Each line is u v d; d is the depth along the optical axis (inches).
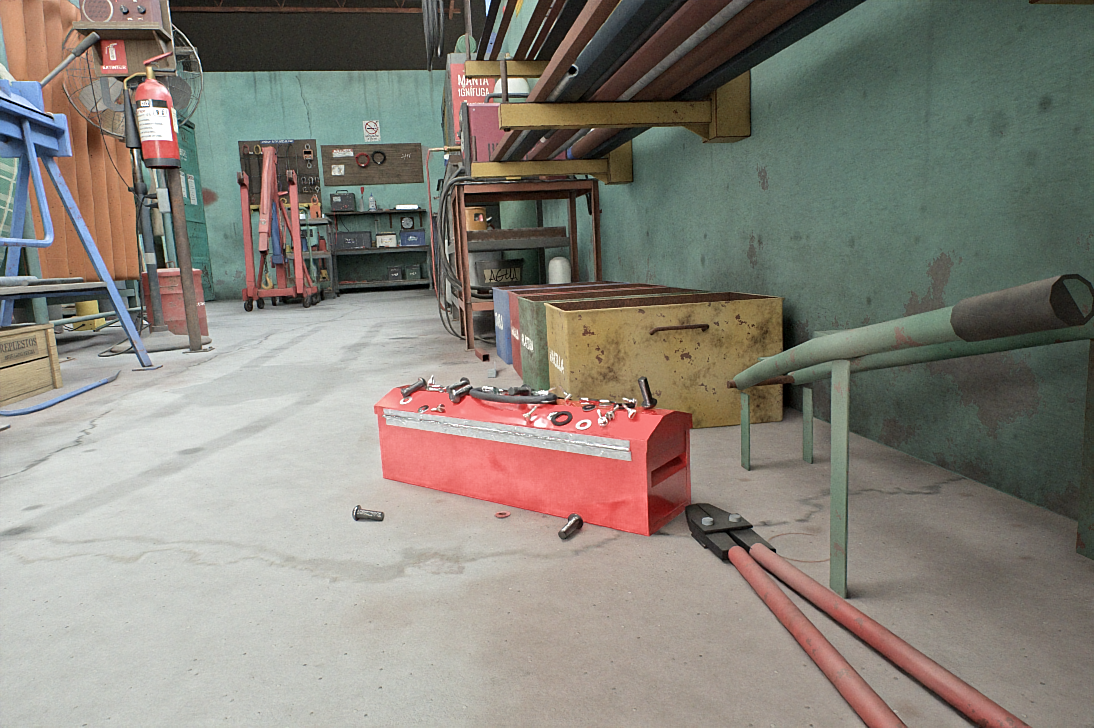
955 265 38.34
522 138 74.89
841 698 20.67
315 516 38.10
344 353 108.73
